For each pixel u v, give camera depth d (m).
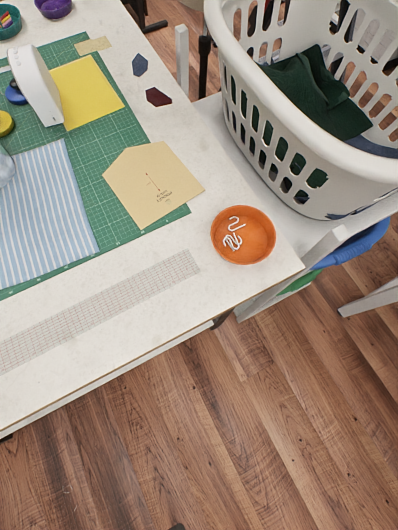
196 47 2.071
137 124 0.602
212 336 1.333
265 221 0.498
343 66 0.721
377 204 0.675
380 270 1.439
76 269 0.489
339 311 1.343
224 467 1.146
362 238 0.740
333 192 0.512
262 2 0.652
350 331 1.332
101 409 1.228
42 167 0.562
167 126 0.602
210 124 0.772
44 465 1.156
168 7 2.246
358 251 0.719
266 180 0.674
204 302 0.465
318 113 0.737
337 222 0.659
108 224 0.516
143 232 0.509
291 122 0.437
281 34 0.730
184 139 0.589
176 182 0.546
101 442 1.183
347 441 1.172
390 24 0.607
